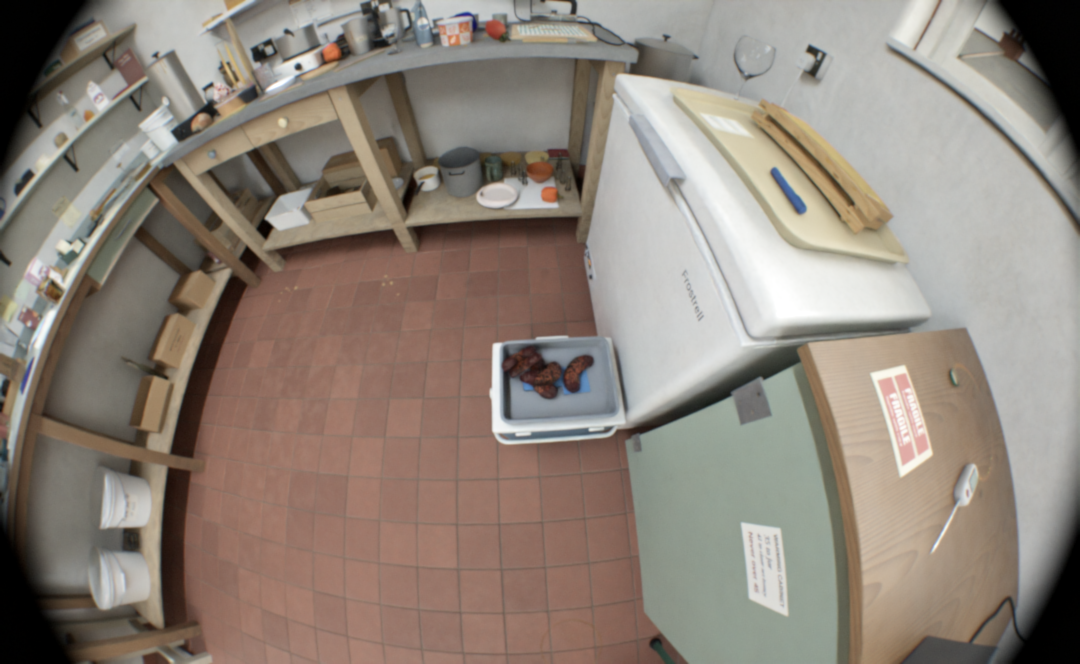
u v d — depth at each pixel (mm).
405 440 1010
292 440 978
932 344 237
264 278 1363
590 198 1204
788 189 377
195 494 805
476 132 1407
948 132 205
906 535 139
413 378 1121
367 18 695
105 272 427
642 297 675
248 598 654
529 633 728
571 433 855
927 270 348
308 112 696
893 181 387
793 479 275
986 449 156
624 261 785
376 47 769
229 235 1165
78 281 304
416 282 1335
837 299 295
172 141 639
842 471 182
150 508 574
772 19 536
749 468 361
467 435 1028
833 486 215
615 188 800
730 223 346
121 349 692
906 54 205
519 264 1388
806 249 334
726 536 395
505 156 1445
